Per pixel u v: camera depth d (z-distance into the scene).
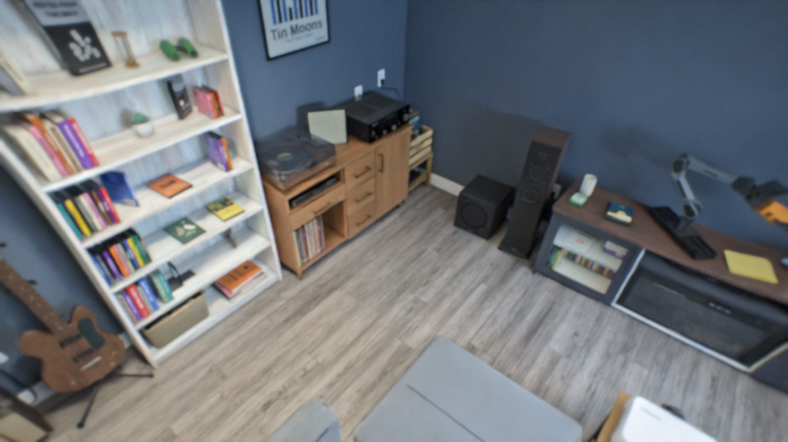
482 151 3.301
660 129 2.441
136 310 2.110
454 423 1.681
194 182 2.108
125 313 2.092
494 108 3.049
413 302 2.751
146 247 2.155
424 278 2.918
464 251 3.142
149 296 2.130
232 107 2.089
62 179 1.601
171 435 2.076
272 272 2.825
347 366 2.386
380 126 2.786
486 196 3.105
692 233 2.319
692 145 2.382
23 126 1.500
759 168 2.266
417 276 2.931
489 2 2.694
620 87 2.463
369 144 2.804
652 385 2.348
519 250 3.070
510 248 3.103
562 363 2.440
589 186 2.599
